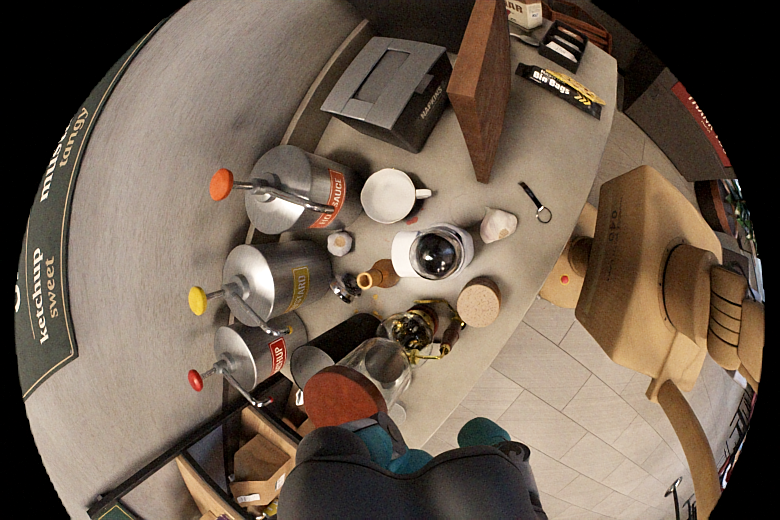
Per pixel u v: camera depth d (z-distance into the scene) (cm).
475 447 7.0
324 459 6.9
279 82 32.1
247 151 39.1
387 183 48.6
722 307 8.3
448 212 47.6
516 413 147.3
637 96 35.4
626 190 31.1
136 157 18.1
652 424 108.1
